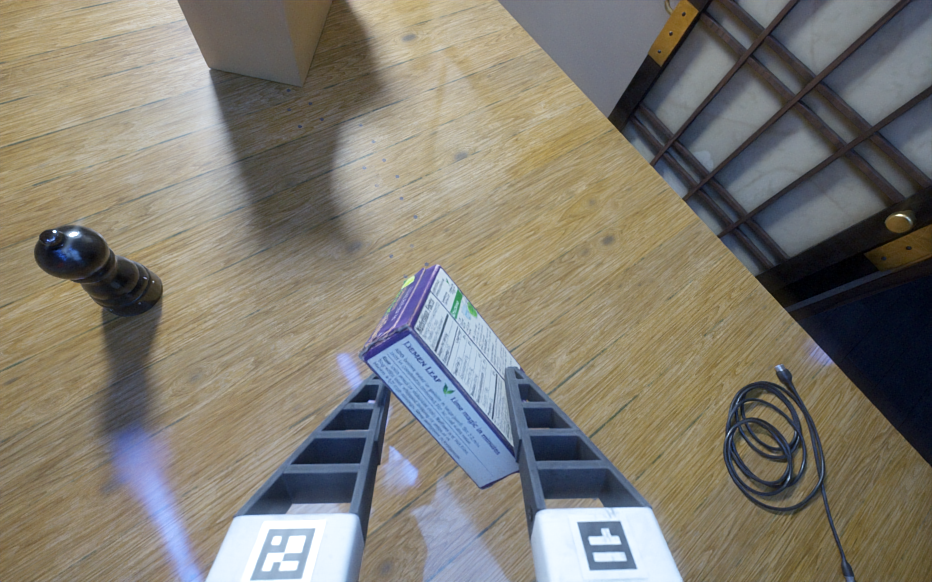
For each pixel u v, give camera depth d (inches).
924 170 19.12
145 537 14.27
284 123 21.79
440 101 24.38
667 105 27.67
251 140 21.03
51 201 18.04
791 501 18.98
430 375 6.44
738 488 18.75
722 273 23.32
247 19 19.50
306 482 5.48
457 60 25.94
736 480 18.72
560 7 33.73
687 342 21.19
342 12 25.70
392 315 6.91
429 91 24.52
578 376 19.40
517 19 38.07
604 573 4.39
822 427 20.74
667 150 29.27
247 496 15.25
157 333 16.80
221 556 4.42
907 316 71.90
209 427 15.87
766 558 17.80
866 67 19.04
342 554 4.48
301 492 5.58
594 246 22.42
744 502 18.56
